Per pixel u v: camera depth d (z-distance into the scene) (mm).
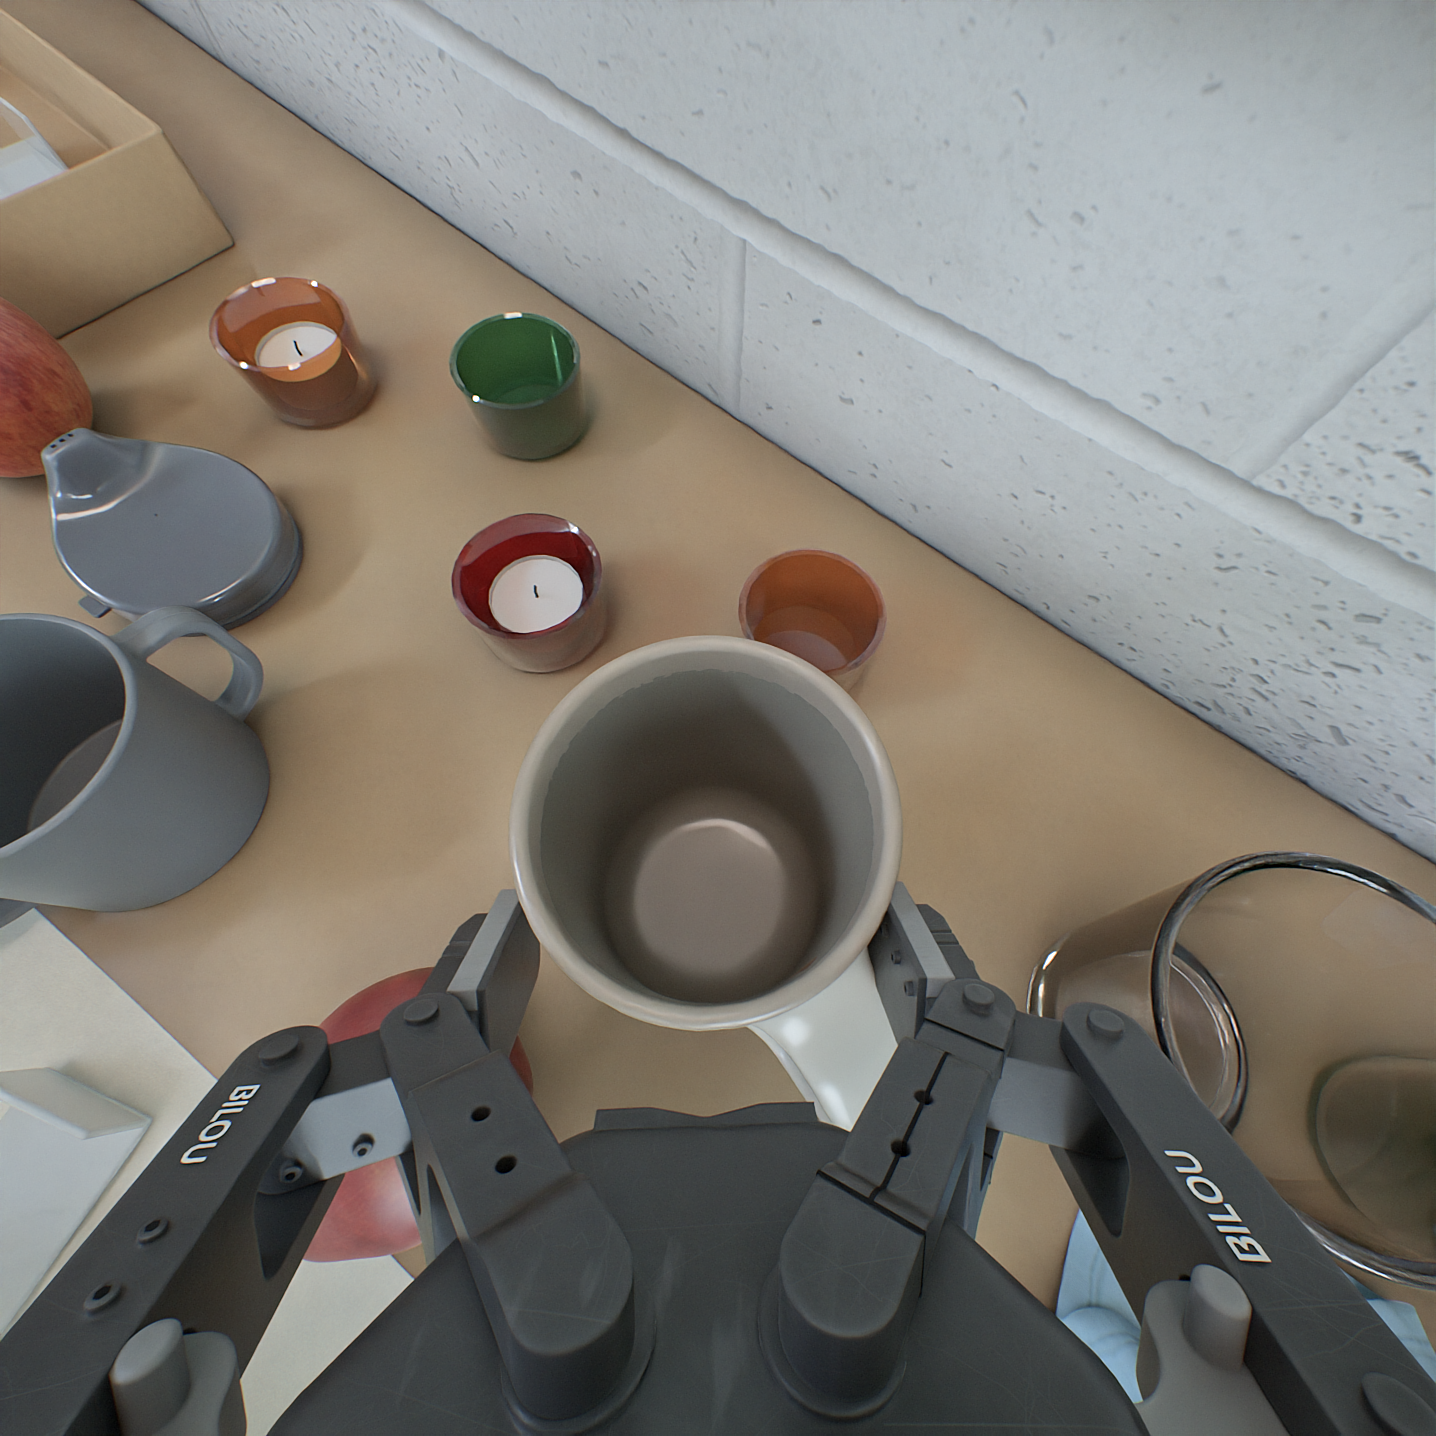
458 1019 115
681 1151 93
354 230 400
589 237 340
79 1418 69
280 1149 98
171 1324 75
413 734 285
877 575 321
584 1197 78
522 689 294
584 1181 80
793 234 264
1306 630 244
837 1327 66
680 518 331
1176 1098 102
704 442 349
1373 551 214
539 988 249
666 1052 242
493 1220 78
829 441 329
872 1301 68
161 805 226
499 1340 71
